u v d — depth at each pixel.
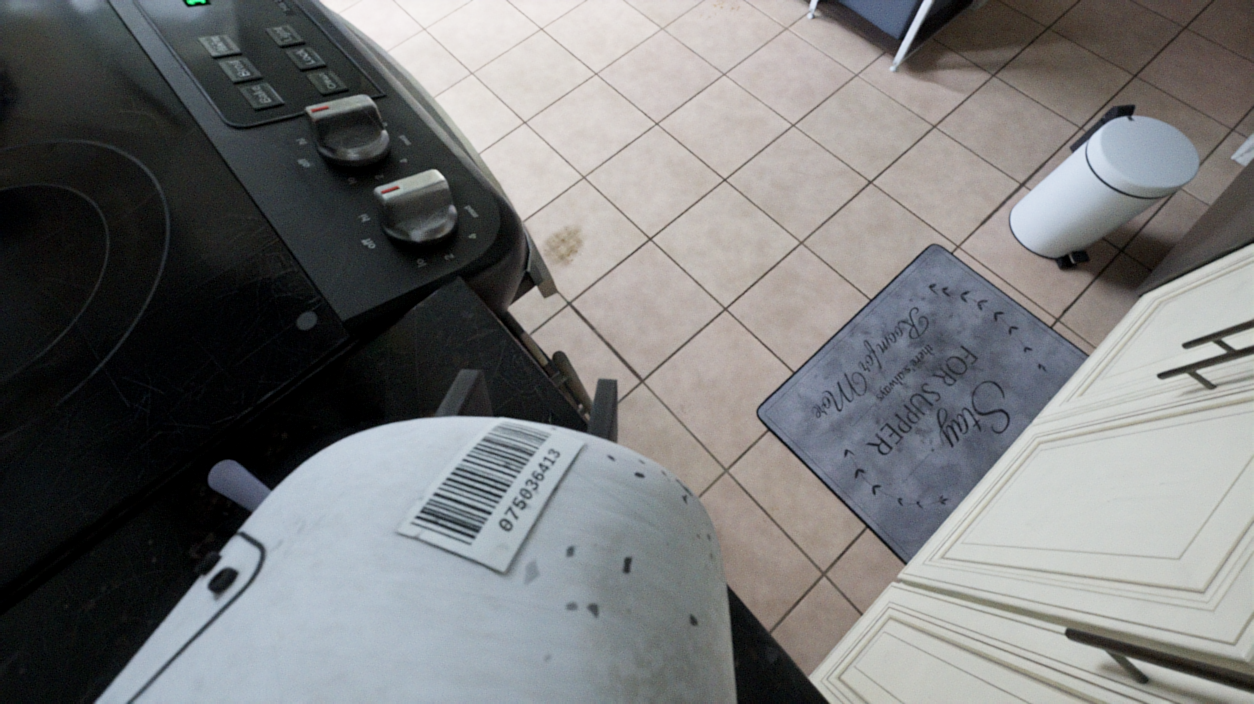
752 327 1.243
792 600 1.024
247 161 0.306
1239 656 0.373
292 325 0.266
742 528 1.078
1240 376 0.623
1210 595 0.432
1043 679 0.498
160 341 0.266
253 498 0.233
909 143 1.422
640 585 0.053
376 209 0.306
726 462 1.129
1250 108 1.415
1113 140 1.046
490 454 0.061
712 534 0.070
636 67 1.575
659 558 0.058
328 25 0.401
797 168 1.409
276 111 0.334
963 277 1.258
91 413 0.253
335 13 0.595
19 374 0.263
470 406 0.094
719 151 1.443
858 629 0.859
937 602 0.739
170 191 0.302
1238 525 0.469
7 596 0.229
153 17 0.361
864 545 1.055
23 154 0.319
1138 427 0.717
